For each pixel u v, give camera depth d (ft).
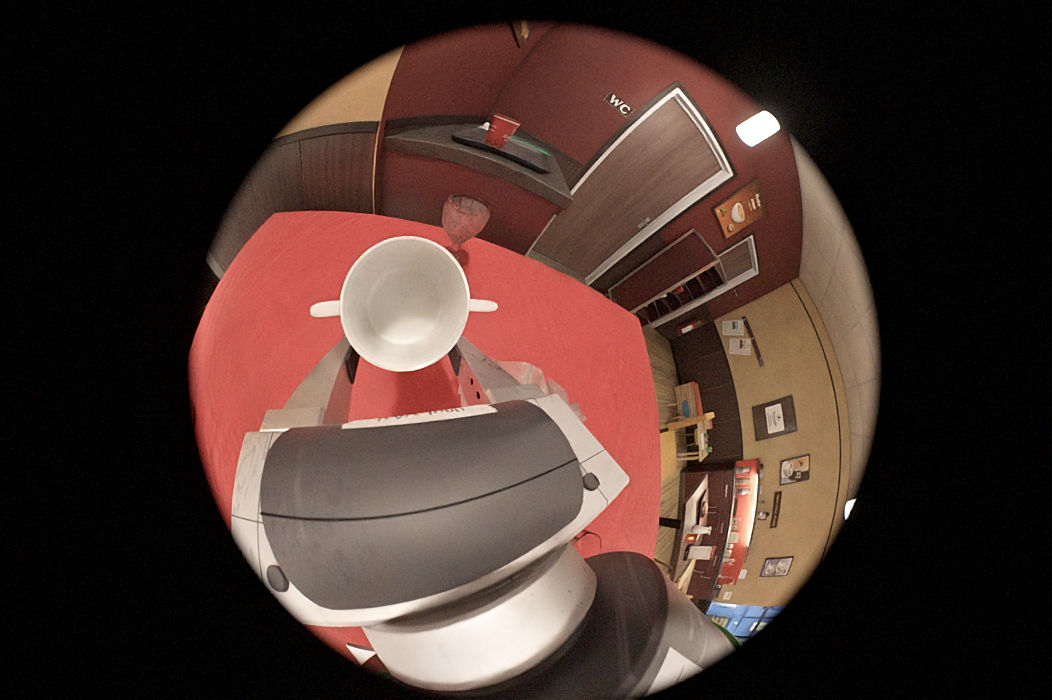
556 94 1.156
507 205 1.324
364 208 0.927
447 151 0.752
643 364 2.128
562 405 0.260
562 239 5.481
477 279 1.263
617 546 1.134
